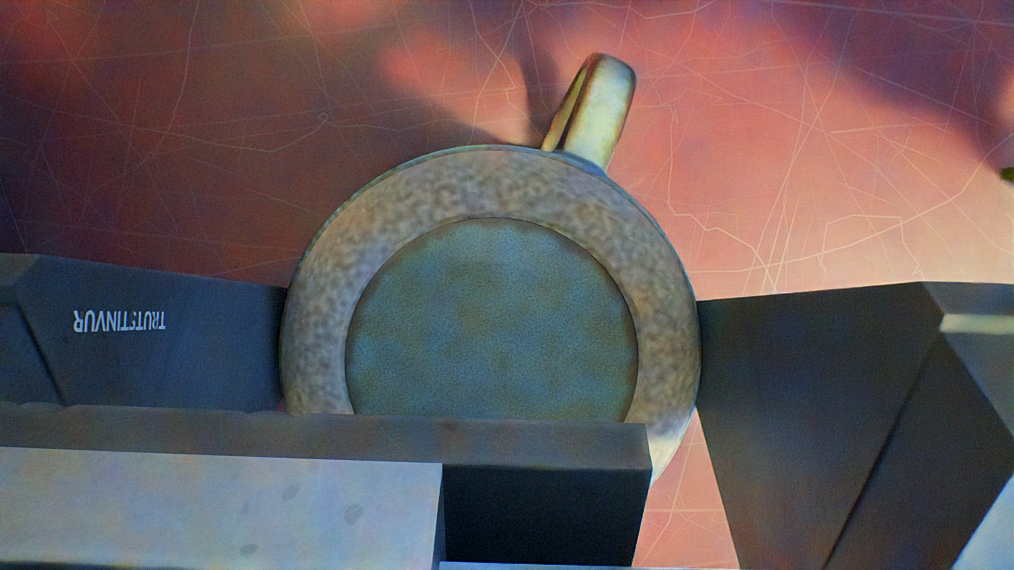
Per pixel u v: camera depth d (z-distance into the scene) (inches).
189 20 6.92
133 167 7.07
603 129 5.37
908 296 2.74
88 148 7.03
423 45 7.04
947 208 7.47
